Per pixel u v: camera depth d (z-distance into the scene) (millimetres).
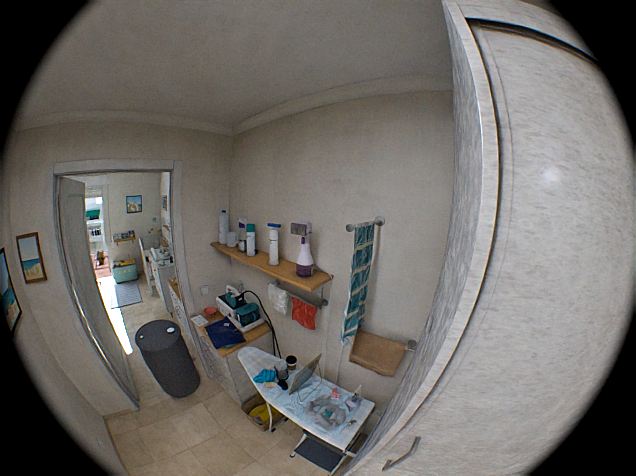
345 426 593
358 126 823
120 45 201
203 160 1288
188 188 1234
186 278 1285
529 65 80
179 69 506
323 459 669
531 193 128
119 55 245
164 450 448
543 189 116
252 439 893
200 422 911
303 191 1057
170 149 1053
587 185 67
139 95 582
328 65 615
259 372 916
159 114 872
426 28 309
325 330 1079
